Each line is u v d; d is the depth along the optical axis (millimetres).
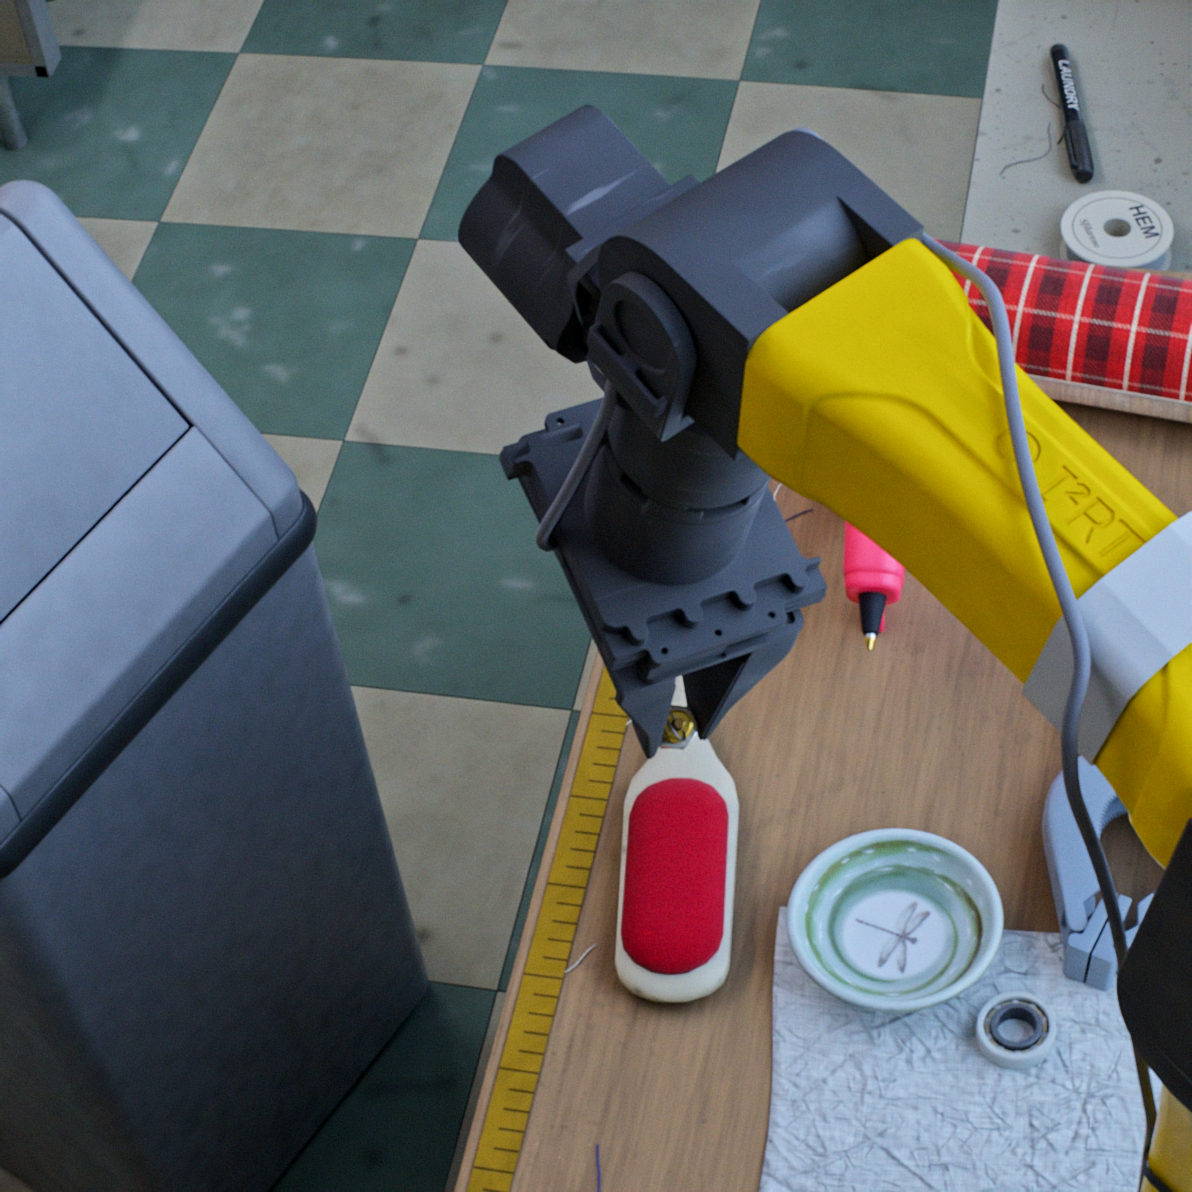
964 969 1144
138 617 1652
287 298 2809
